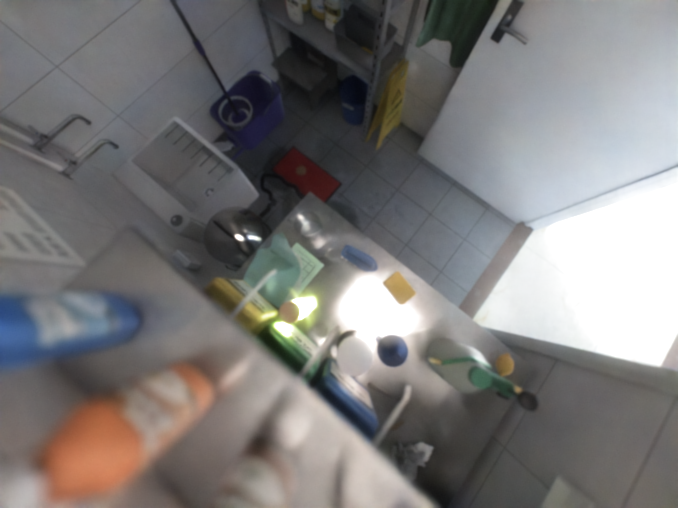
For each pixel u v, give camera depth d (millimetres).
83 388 354
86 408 220
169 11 1247
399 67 1444
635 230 1838
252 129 1794
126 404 240
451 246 1816
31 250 509
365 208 1877
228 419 345
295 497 326
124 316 343
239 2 1481
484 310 1724
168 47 1342
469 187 1874
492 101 1258
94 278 385
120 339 345
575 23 861
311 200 982
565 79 998
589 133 1089
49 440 195
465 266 1786
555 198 1458
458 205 1881
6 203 578
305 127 2020
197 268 1146
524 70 1065
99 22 1081
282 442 339
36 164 886
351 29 1443
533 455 688
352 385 747
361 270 925
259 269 896
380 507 324
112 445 207
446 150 1732
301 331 881
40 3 930
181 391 300
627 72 871
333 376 688
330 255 937
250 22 1612
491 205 1869
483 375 643
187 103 1623
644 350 1669
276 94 1894
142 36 1226
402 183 1918
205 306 376
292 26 1531
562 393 735
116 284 383
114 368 359
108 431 213
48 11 956
